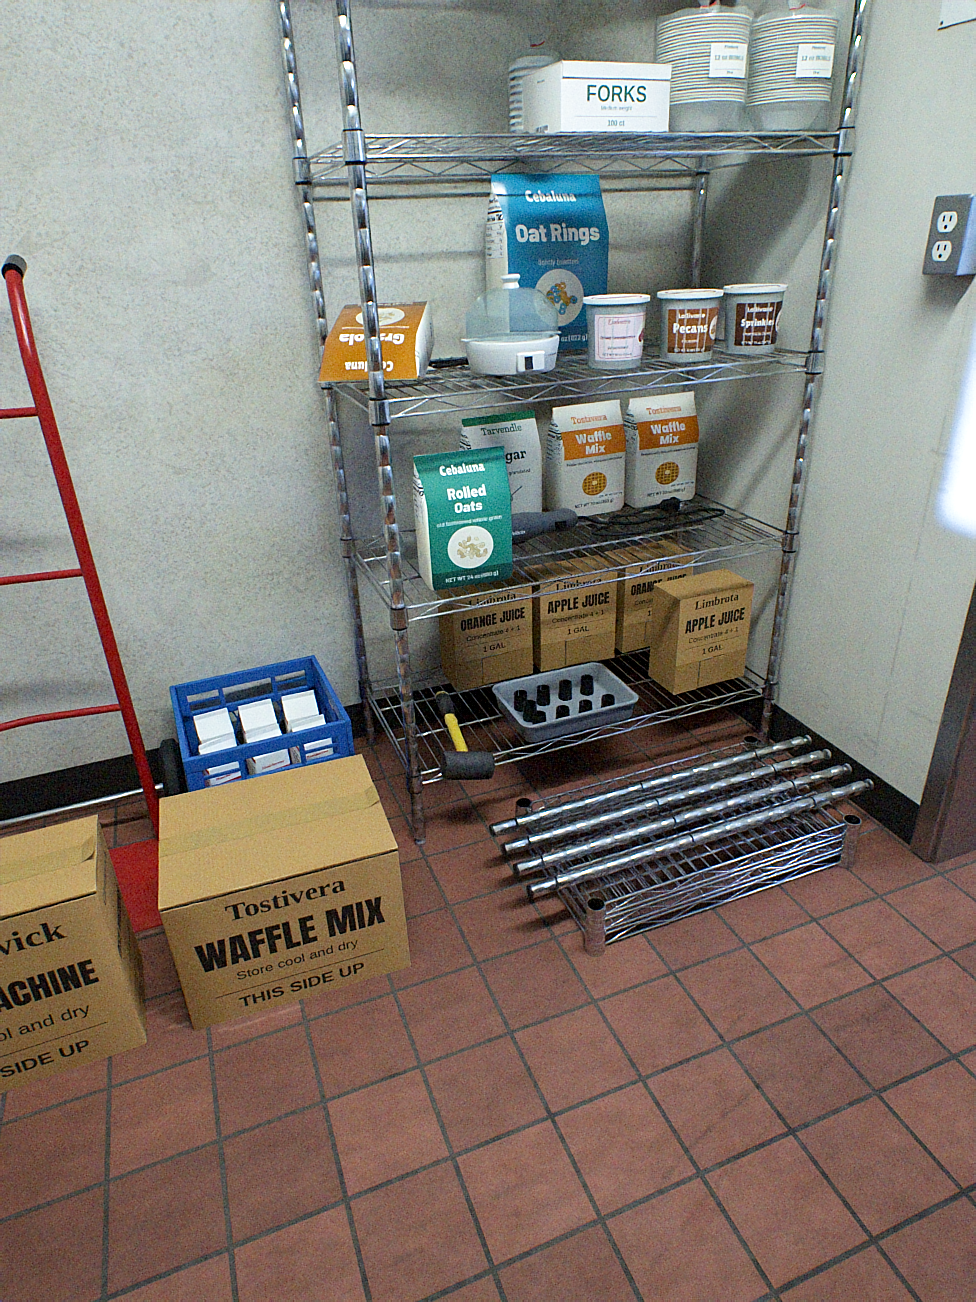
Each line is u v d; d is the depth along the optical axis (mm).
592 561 2023
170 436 1670
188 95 1454
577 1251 1036
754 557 1964
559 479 1872
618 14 1652
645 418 1899
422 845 1739
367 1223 1076
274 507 1806
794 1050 1274
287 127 1527
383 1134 1182
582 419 1854
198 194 1519
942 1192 1081
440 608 1944
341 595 1948
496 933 1512
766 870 1629
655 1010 1349
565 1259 1029
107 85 1408
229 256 1578
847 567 1690
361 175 1184
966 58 1253
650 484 1949
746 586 1854
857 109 1452
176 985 1436
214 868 1304
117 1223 1088
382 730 2141
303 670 1992
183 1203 1108
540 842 1549
